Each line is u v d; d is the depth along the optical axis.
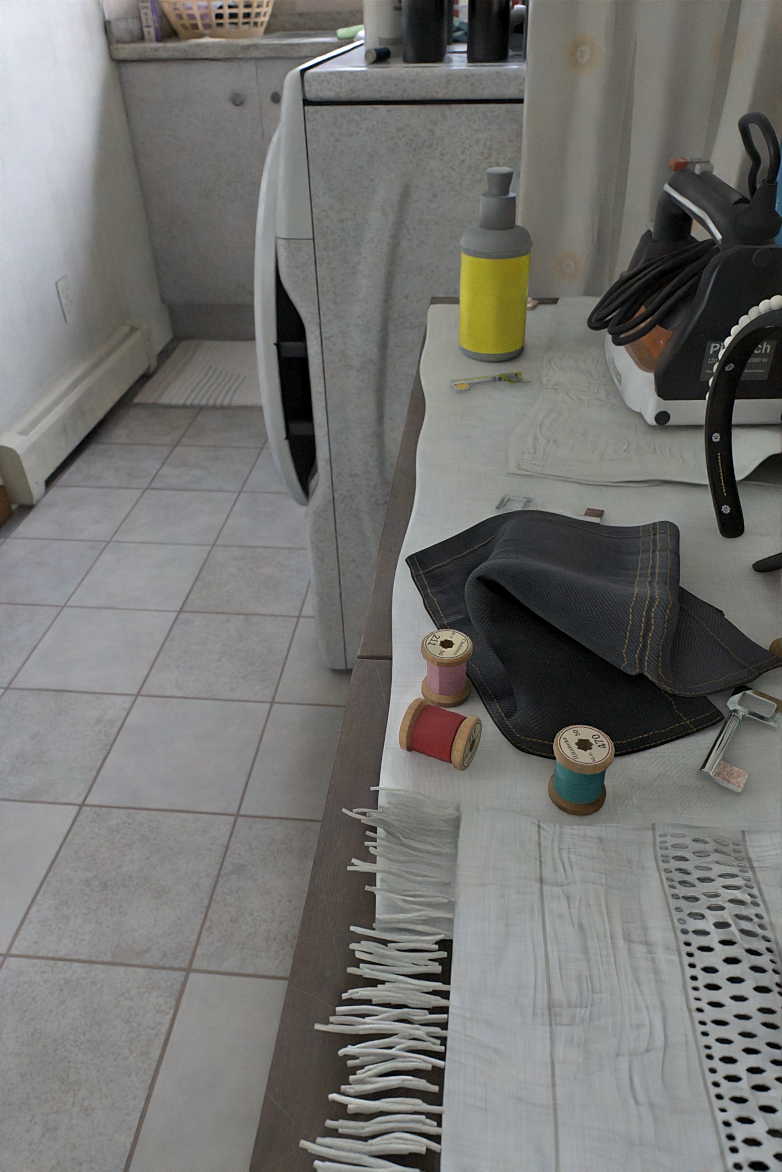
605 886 0.315
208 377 2.734
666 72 0.877
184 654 1.600
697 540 0.523
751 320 0.468
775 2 0.832
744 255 0.561
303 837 1.249
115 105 2.531
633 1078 0.263
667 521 0.507
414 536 0.533
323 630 1.473
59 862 1.221
